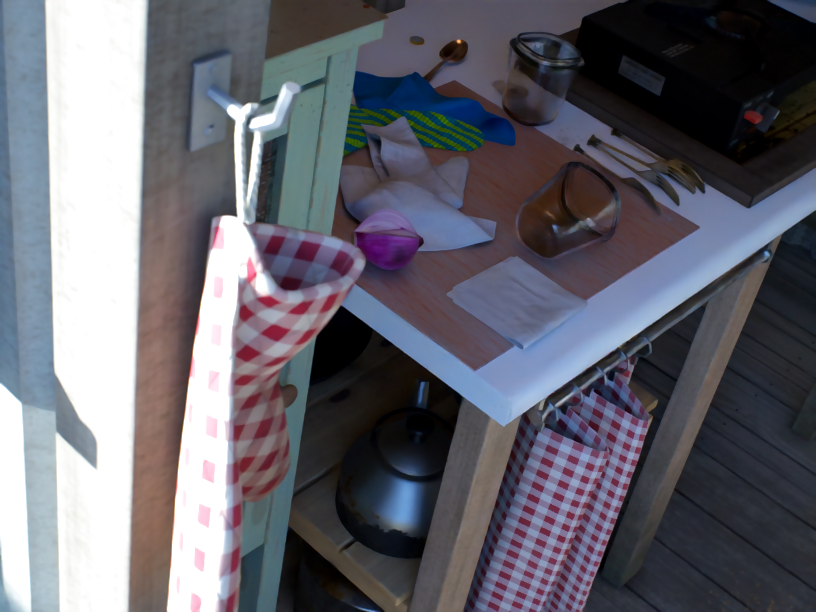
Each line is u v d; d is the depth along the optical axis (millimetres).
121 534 704
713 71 1792
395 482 1697
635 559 2314
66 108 570
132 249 578
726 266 1641
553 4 2124
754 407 2806
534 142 1764
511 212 1622
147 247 578
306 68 1236
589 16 1866
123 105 537
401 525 1699
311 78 1250
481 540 1632
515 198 1648
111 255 593
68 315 647
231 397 591
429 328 1418
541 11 2096
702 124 1793
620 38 1833
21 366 705
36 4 570
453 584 1643
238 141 538
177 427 675
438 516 1573
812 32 1948
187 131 556
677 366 2874
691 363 2020
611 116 1826
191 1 516
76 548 756
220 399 591
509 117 1806
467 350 1400
